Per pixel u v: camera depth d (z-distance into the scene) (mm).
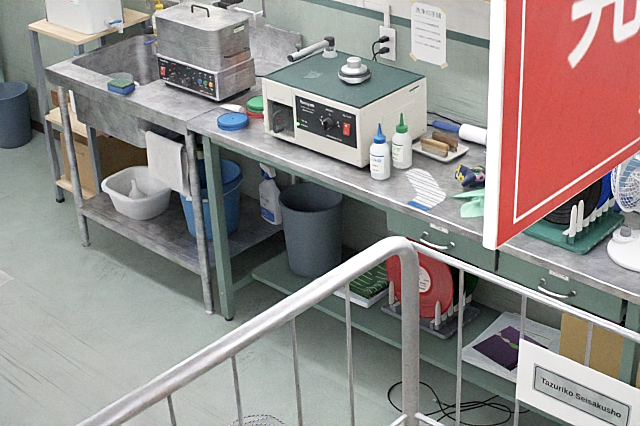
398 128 3455
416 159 3562
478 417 3734
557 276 3032
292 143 3703
